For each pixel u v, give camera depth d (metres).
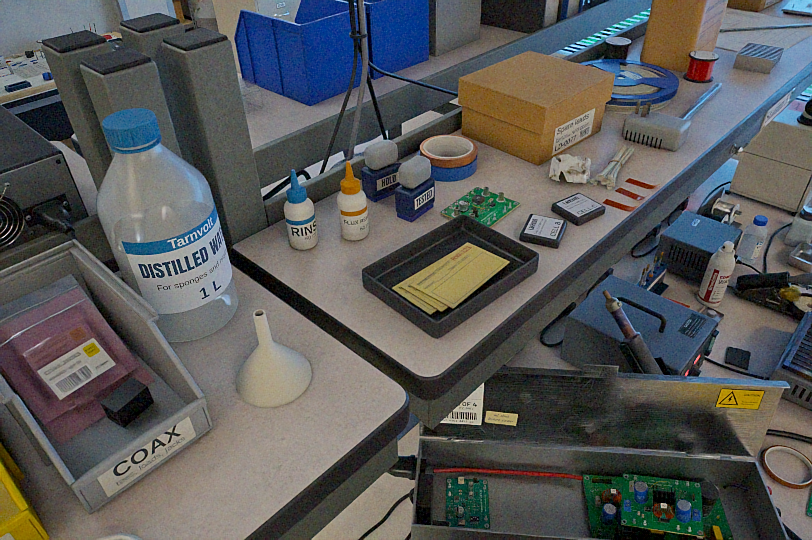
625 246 0.773
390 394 0.501
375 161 0.711
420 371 0.520
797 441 1.148
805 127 1.641
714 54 1.010
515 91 0.790
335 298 0.600
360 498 1.080
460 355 0.534
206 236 0.512
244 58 1.057
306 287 0.615
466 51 1.180
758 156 1.751
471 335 0.553
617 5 1.365
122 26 0.626
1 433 0.480
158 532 0.411
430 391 0.523
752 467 0.770
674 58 1.057
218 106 0.599
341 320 0.574
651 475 0.803
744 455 0.767
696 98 0.967
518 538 0.703
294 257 0.657
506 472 0.818
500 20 1.286
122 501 0.430
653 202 0.744
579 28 1.286
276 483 0.438
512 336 0.624
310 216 0.646
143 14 3.371
